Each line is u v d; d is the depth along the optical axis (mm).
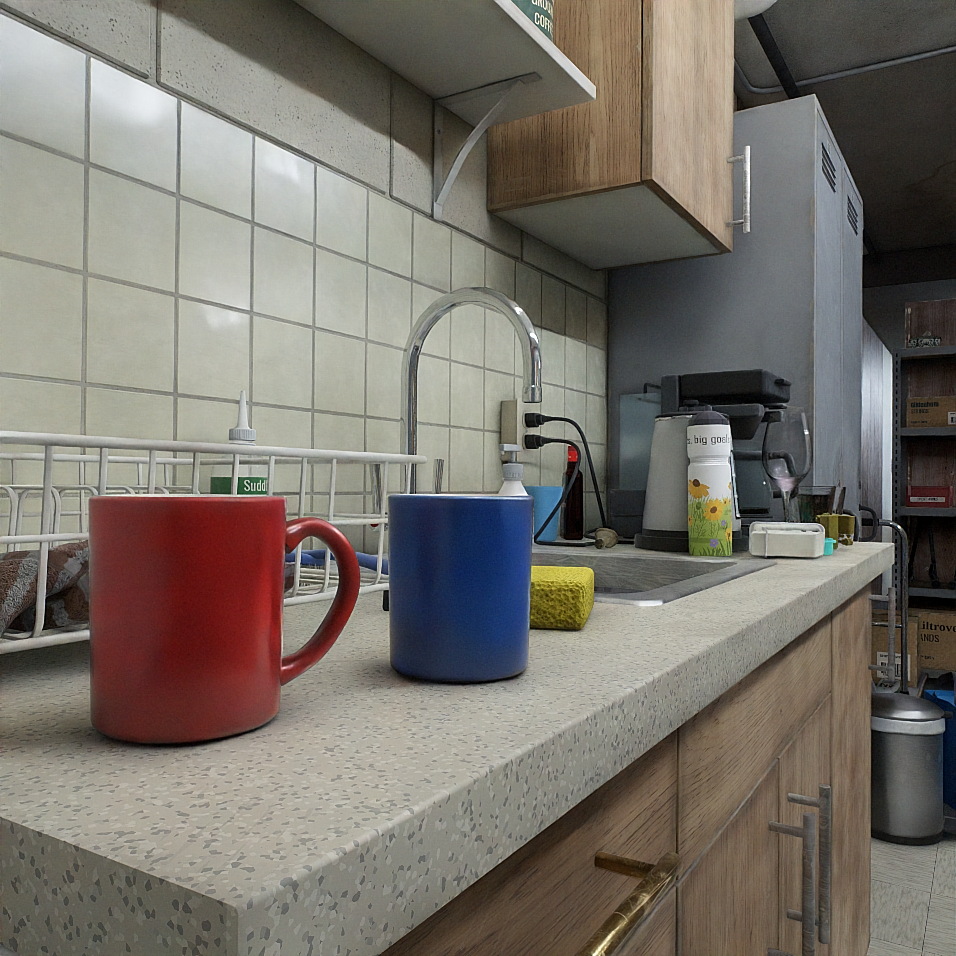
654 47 1317
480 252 1453
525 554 444
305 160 1082
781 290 1732
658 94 1334
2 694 400
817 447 1732
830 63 2691
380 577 714
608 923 398
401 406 1146
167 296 901
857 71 2712
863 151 3391
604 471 1924
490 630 428
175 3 910
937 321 4528
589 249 1702
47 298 787
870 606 1567
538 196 1414
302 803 267
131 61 863
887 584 7180
